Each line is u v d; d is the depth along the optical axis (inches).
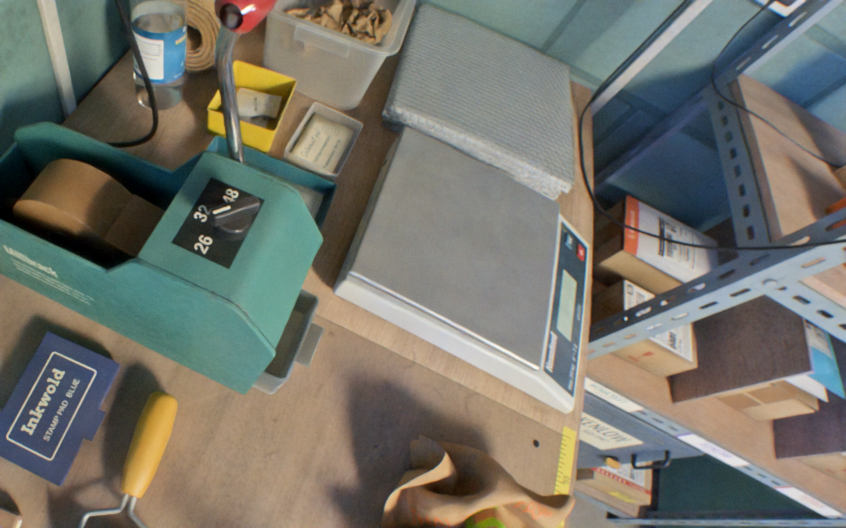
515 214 17.47
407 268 15.98
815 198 16.37
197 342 13.04
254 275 10.45
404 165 18.00
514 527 13.27
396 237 16.49
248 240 10.71
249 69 20.75
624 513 41.63
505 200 17.73
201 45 20.39
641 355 25.88
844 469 23.27
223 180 11.38
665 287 26.62
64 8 17.03
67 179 12.72
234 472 14.81
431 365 16.75
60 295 15.45
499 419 16.06
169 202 14.54
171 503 14.30
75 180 12.70
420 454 14.28
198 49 20.65
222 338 11.85
